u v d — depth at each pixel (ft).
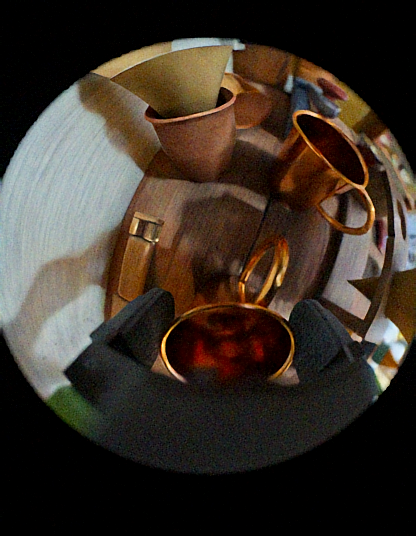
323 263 0.474
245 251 0.516
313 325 0.164
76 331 0.385
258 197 0.498
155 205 0.550
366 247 0.389
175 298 0.559
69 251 0.318
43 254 0.199
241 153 0.493
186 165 0.367
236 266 0.523
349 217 0.403
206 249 0.533
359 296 0.438
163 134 0.234
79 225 0.333
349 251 0.413
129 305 0.191
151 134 0.417
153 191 0.549
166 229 0.549
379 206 0.252
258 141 0.477
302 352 0.168
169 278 0.557
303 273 0.489
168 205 0.543
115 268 0.593
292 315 0.252
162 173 0.540
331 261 0.458
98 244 0.466
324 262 0.473
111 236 0.532
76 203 0.283
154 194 0.549
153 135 0.432
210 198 0.521
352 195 0.387
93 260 0.462
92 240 0.424
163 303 0.246
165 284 0.561
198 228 0.533
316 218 0.469
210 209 0.524
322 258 0.474
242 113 0.372
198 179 0.480
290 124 0.335
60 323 0.283
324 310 0.168
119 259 0.587
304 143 0.182
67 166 0.176
